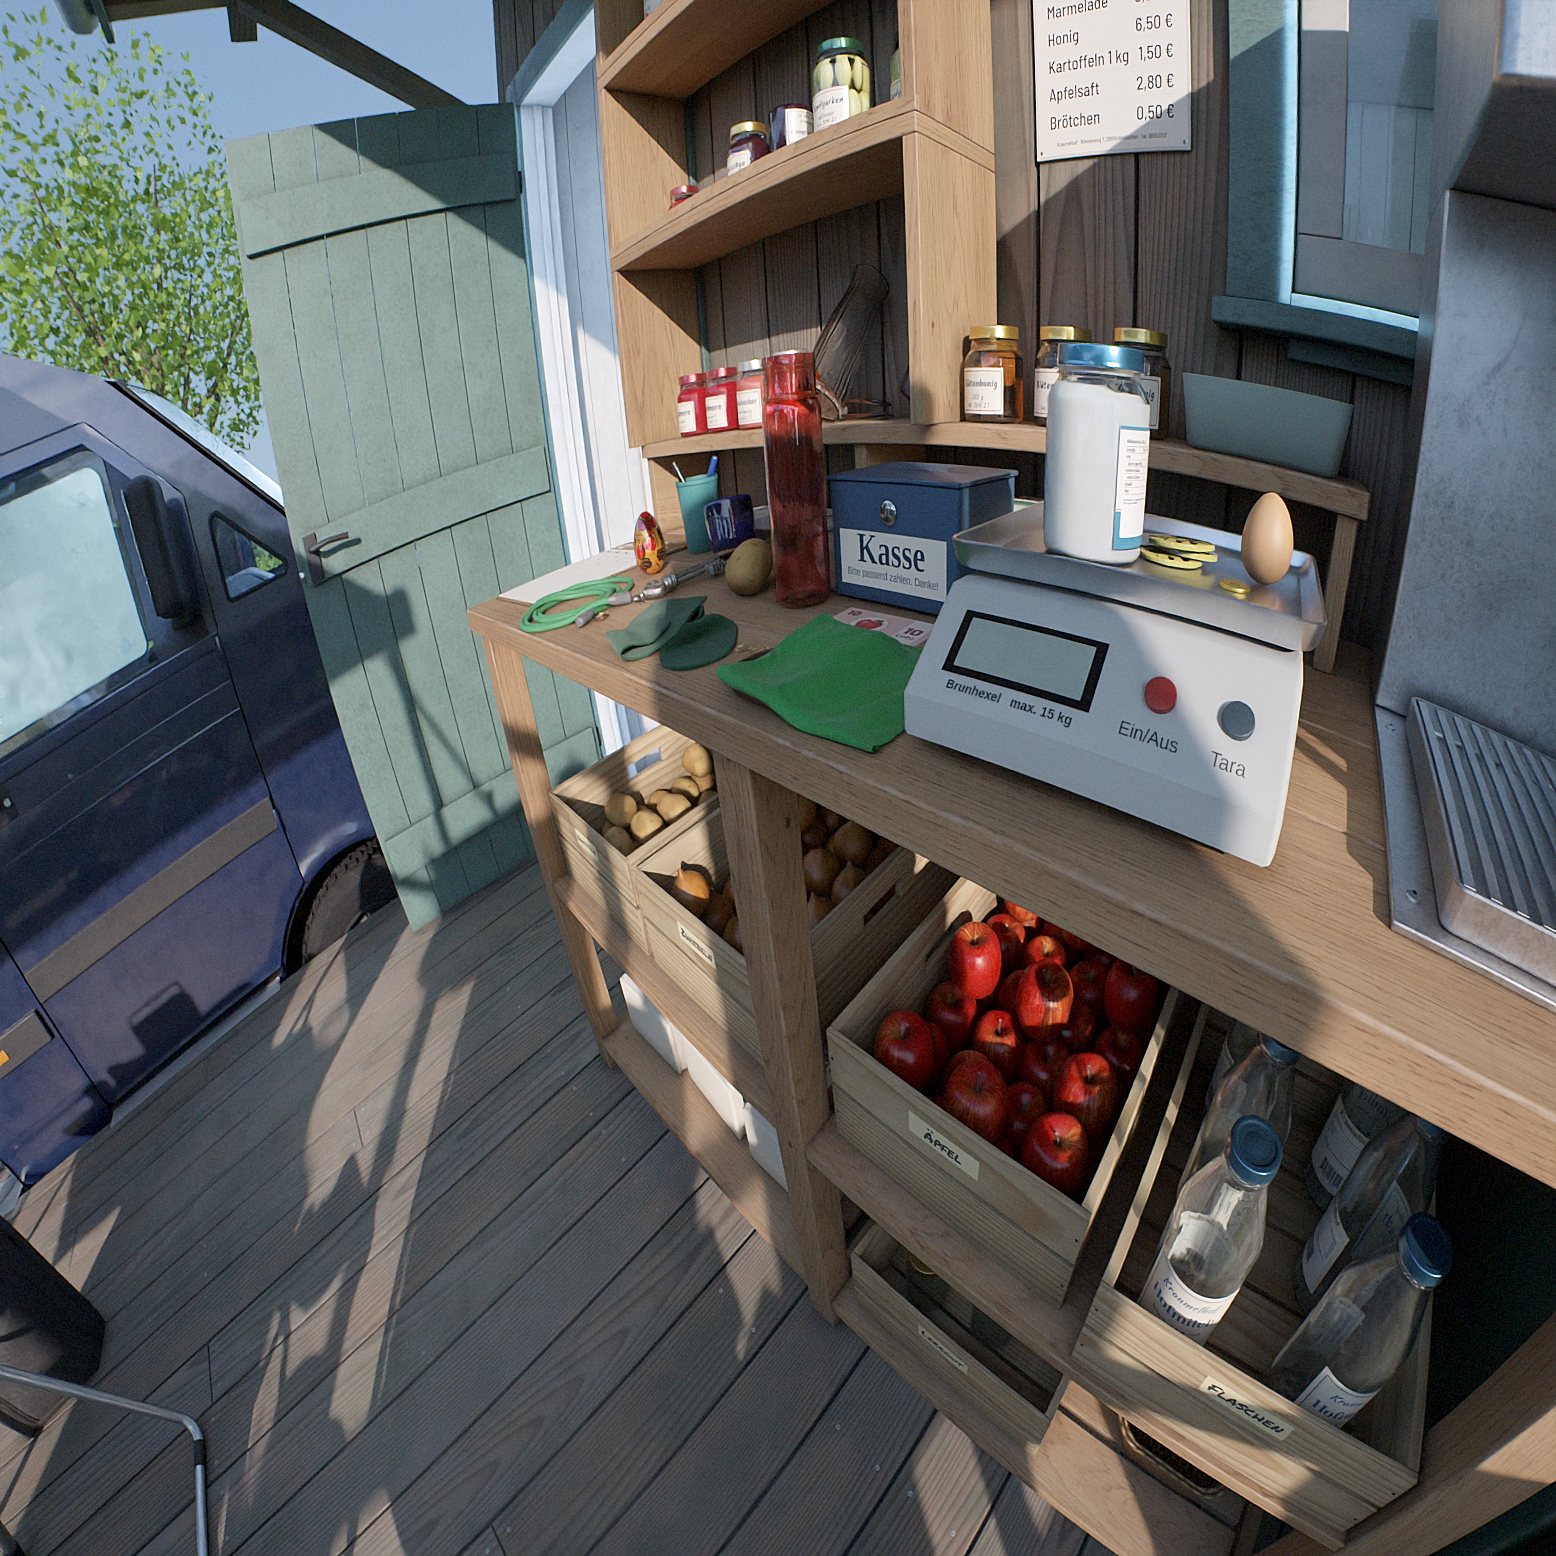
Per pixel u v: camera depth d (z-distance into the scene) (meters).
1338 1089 0.633
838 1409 0.884
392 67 0.992
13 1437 0.468
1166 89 0.500
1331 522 0.590
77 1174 0.941
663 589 0.789
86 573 0.909
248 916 1.515
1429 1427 0.419
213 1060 1.341
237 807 1.428
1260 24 0.395
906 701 0.407
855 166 0.644
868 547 0.659
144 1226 0.902
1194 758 0.310
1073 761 0.346
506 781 1.913
